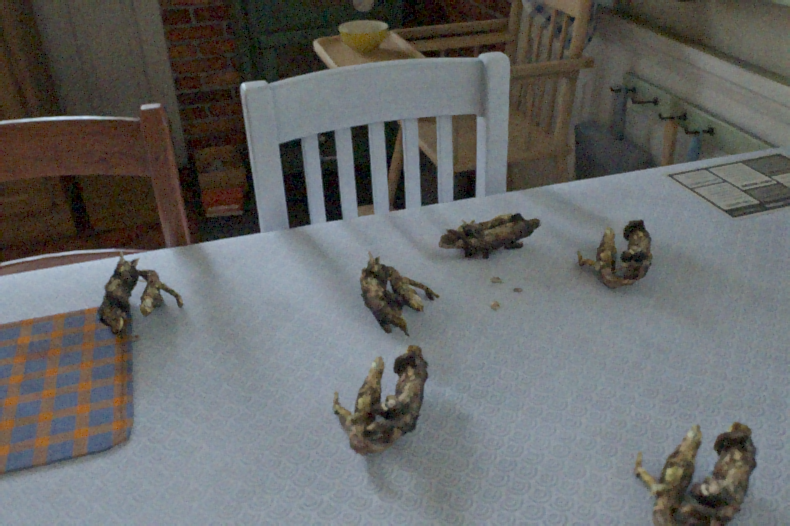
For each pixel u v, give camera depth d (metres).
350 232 0.896
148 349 0.709
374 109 0.949
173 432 0.613
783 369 0.664
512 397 0.640
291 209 2.613
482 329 0.725
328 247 0.867
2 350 0.708
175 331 0.733
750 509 0.533
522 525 0.526
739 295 0.765
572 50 1.505
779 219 0.903
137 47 2.674
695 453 0.549
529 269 0.817
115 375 0.672
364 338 0.717
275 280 0.809
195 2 2.644
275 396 0.648
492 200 0.960
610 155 1.592
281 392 0.652
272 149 0.890
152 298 0.742
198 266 0.837
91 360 0.692
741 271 0.805
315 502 0.547
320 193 0.971
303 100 0.901
